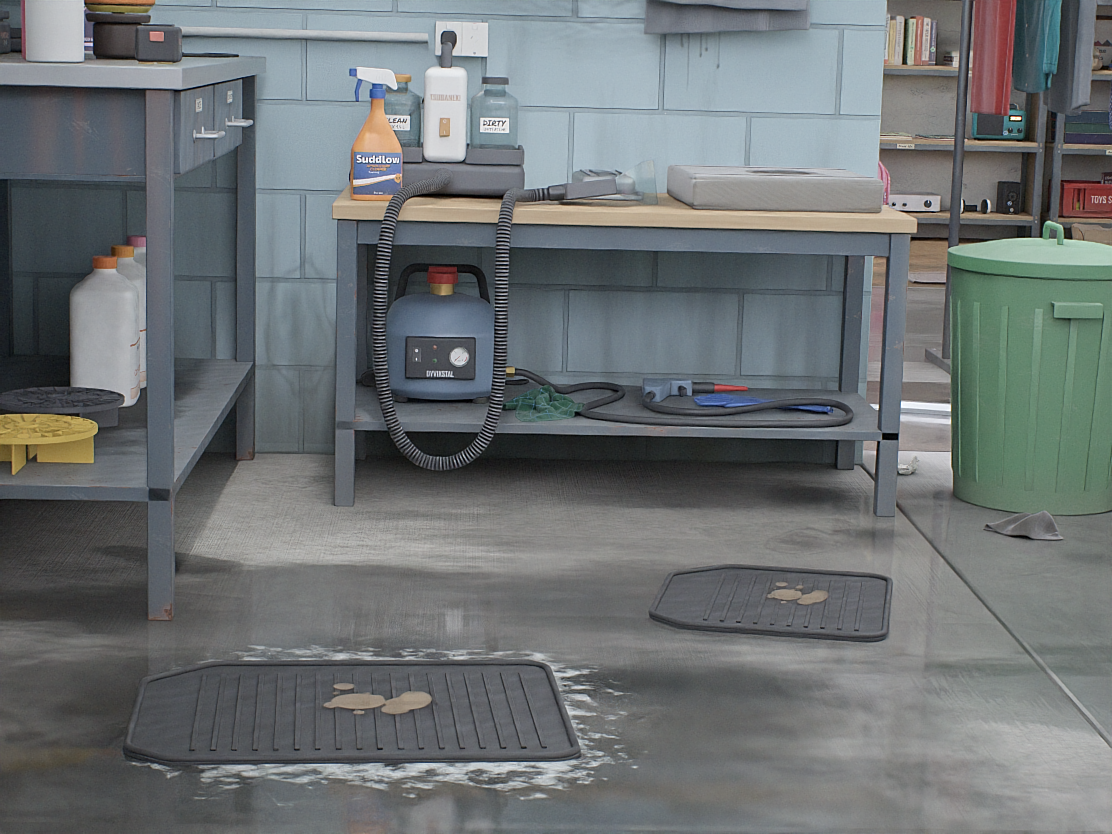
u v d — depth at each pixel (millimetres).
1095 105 11157
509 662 3424
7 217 4885
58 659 3408
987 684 3415
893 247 4498
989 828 2788
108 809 2763
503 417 4604
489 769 2953
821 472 5051
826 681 3407
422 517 4469
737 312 5075
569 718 3145
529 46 4953
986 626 3755
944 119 11140
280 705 3178
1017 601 3930
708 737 3114
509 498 4674
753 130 5004
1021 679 3447
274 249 5009
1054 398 4594
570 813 2795
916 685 3399
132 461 3806
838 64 4986
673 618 3697
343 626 3641
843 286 5051
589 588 3936
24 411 3954
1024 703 3322
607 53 4962
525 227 4472
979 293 4634
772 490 4834
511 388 4980
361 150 4513
